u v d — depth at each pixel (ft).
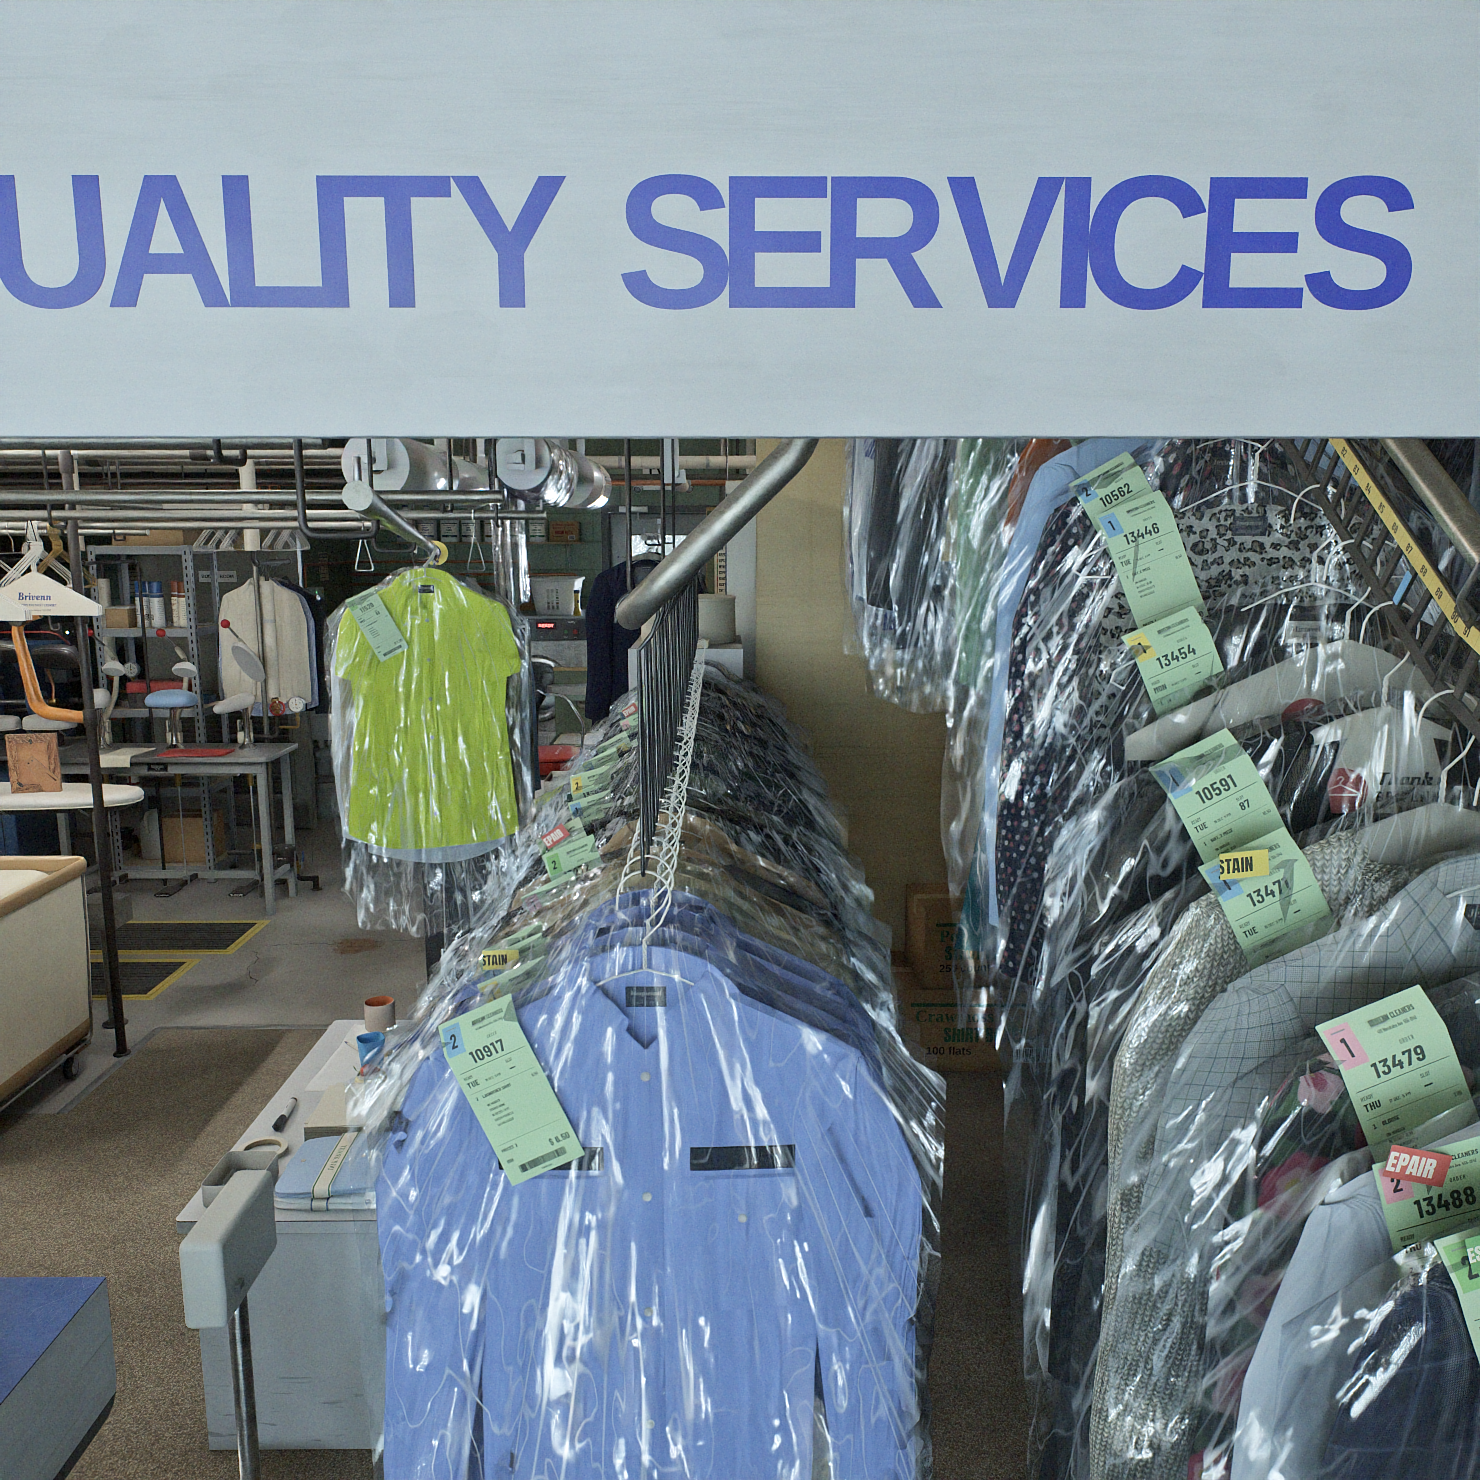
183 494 7.572
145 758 18.612
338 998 15.731
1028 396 2.630
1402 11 2.503
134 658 21.333
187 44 2.493
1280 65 2.519
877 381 2.622
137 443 4.659
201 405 2.618
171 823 20.944
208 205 2.547
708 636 13.527
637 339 2.602
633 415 2.630
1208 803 3.461
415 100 2.515
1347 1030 2.747
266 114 2.518
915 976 13.812
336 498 7.584
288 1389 7.879
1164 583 4.376
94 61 2.497
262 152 2.530
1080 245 2.575
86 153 2.528
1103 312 2.601
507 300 2.584
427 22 2.490
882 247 2.572
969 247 2.574
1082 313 2.601
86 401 2.614
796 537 13.839
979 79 2.518
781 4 2.490
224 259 2.566
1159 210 2.566
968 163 2.546
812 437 2.659
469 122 2.524
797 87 2.518
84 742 19.988
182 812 21.333
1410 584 3.382
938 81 2.518
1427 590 3.292
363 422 2.627
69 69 2.499
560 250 2.569
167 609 24.328
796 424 2.636
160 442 4.657
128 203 2.545
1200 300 2.599
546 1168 3.764
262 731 24.572
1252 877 3.214
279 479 18.328
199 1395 8.463
